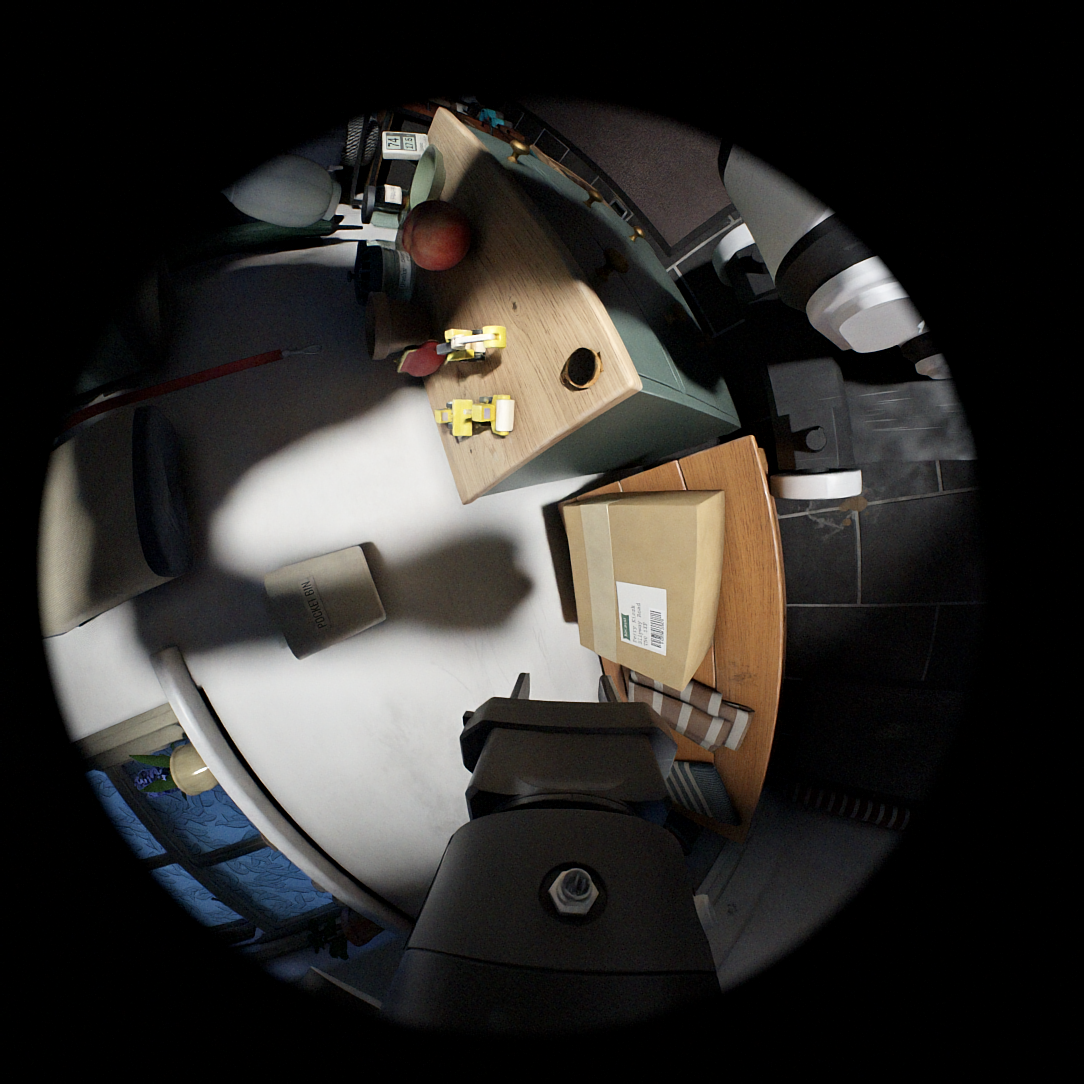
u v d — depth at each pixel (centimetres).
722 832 40.0
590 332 16.2
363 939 23.2
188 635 23.5
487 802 8.2
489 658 49.8
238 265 22.0
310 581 27.7
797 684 54.0
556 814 5.7
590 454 40.1
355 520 38.9
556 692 57.8
